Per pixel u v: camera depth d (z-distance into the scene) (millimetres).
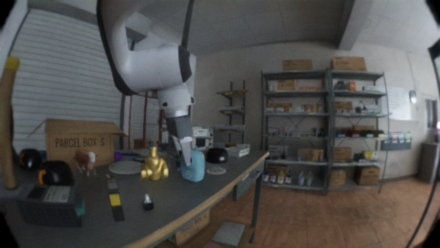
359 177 1521
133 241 141
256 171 811
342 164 1625
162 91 364
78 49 1138
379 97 1499
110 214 187
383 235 437
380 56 1503
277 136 2134
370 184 1352
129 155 673
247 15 1904
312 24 1800
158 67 264
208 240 837
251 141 2796
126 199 259
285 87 2220
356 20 1084
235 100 2985
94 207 187
